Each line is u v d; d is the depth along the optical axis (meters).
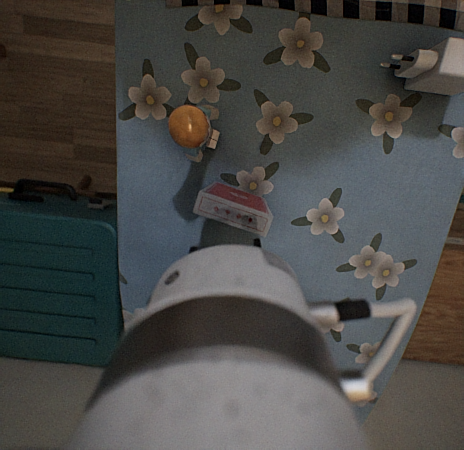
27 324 0.561
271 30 0.239
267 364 0.055
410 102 0.252
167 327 0.065
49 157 1.155
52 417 0.584
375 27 0.237
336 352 0.326
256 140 0.264
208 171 0.272
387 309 0.106
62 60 1.056
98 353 0.577
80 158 1.154
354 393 0.077
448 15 0.233
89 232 0.505
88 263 0.522
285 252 0.294
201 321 0.064
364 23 0.236
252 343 0.059
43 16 1.018
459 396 0.769
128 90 0.254
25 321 0.559
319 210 0.281
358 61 0.244
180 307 0.070
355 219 0.282
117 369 0.061
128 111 0.259
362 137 0.261
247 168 0.271
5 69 1.068
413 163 0.266
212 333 0.060
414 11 0.232
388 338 0.110
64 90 1.084
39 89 1.085
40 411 0.594
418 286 0.301
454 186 0.272
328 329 0.318
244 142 0.264
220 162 0.270
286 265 0.122
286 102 0.254
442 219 0.281
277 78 0.249
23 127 1.125
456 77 0.205
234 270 0.104
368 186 0.273
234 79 0.250
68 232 0.506
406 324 0.107
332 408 0.053
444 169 0.267
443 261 0.779
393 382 0.793
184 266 0.115
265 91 0.252
